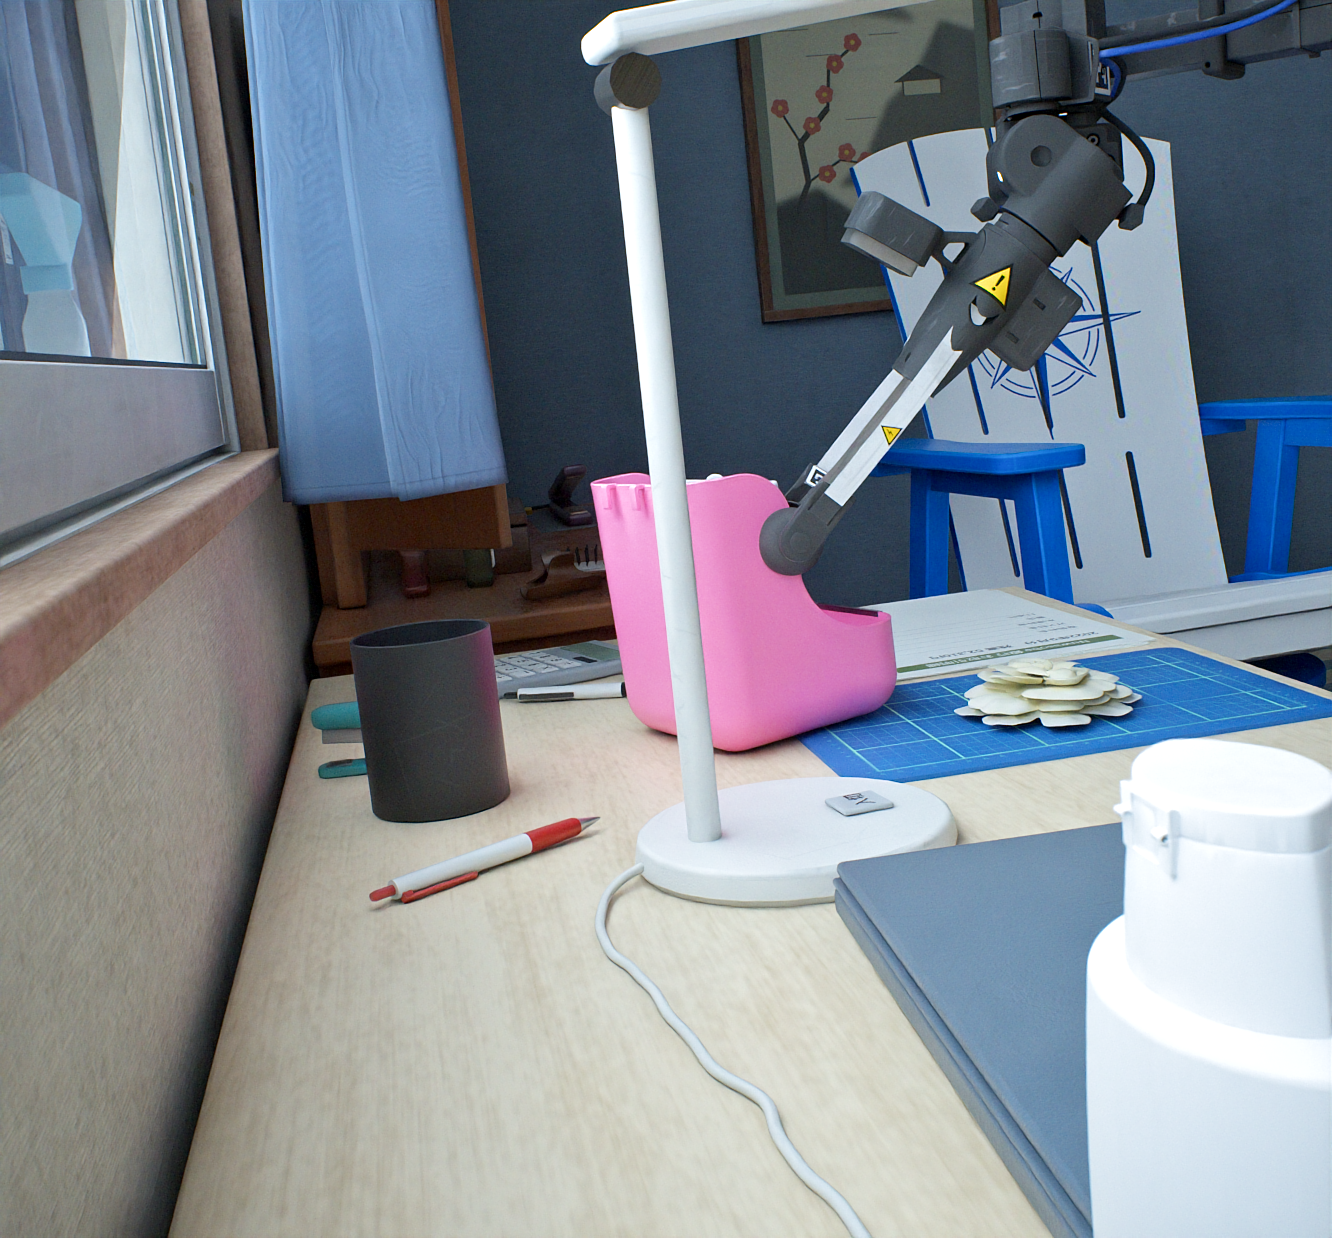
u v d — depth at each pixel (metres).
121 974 0.517
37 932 0.421
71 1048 0.440
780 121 2.564
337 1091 0.561
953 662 1.148
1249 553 2.116
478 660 0.891
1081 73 0.901
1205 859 0.210
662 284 0.710
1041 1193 0.426
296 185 1.110
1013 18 0.918
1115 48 0.881
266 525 1.259
